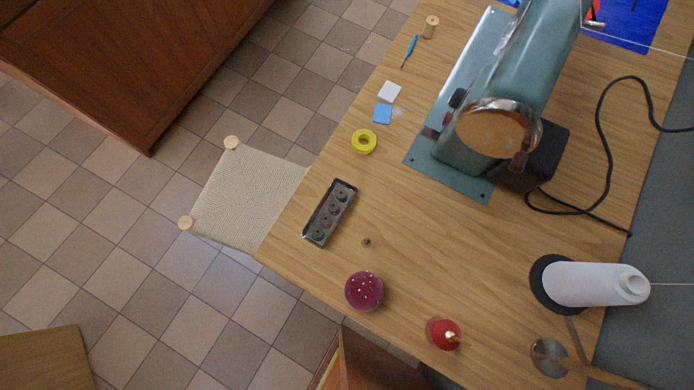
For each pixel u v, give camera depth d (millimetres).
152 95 1237
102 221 1319
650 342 435
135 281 1244
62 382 1033
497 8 707
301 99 1516
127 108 1167
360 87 1540
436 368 481
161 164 1403
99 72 1016
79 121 1468
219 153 1422
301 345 1175
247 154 955
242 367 1151
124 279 1246
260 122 1474
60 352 1077
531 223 554
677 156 558
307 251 536
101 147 1427
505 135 384
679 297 432
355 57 1597
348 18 1678
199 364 1153
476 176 579
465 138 421
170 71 1257
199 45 1325
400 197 567
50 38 866
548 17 401
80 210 1334
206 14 1271
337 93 1528
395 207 561
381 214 557
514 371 481
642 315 464
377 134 607
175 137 1446
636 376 430
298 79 1552
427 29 660
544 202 566
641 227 545
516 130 363
